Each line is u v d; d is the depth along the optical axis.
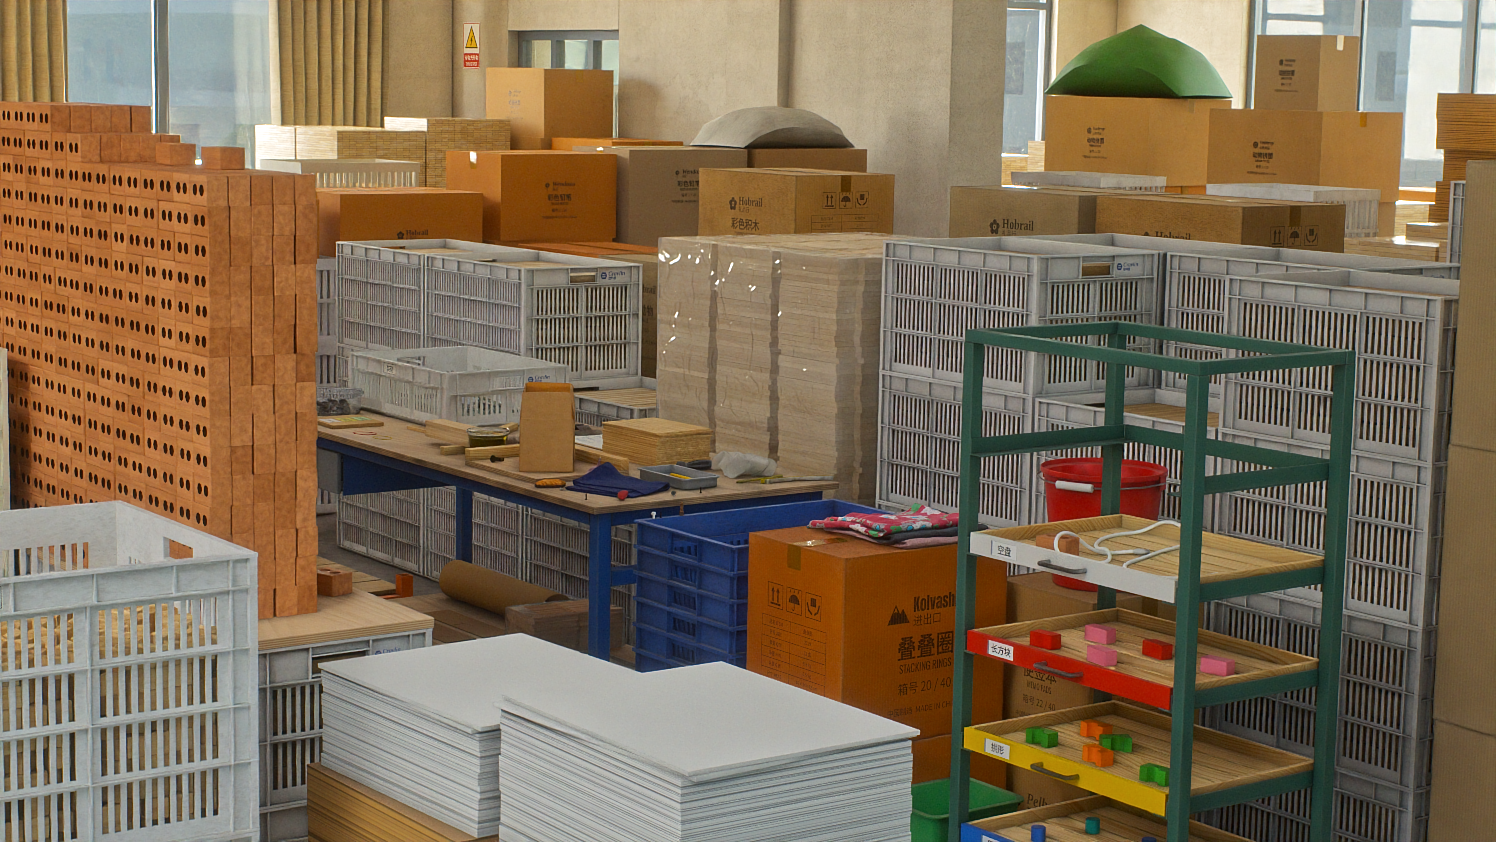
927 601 5.329
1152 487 5.418
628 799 3.068
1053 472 5.434
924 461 6.510
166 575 3.307
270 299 4.314
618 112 13.835
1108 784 4.679
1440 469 5.198
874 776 3.142
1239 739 4.955
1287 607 5.523
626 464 6.430
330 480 7.151
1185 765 4.528
